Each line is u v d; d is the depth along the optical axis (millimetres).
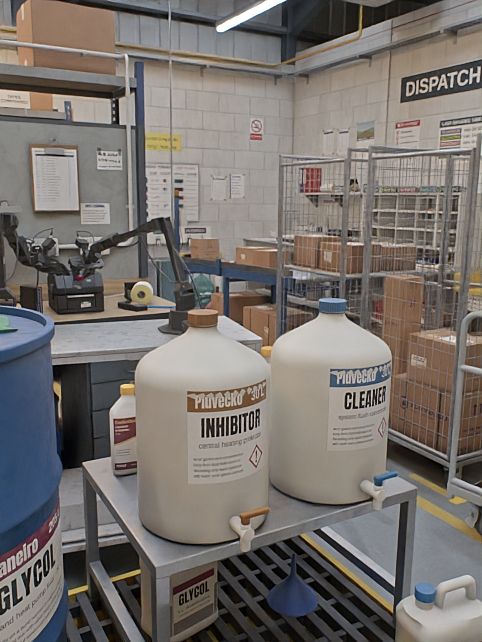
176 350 1277
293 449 1447
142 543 1275
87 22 3004
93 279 2740
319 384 1385
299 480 1451
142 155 3154
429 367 3047
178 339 1315
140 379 1270
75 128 2980
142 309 2788
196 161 7527
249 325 5126
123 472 1581
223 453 1234
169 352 1280
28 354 1016
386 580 1630
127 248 3217
